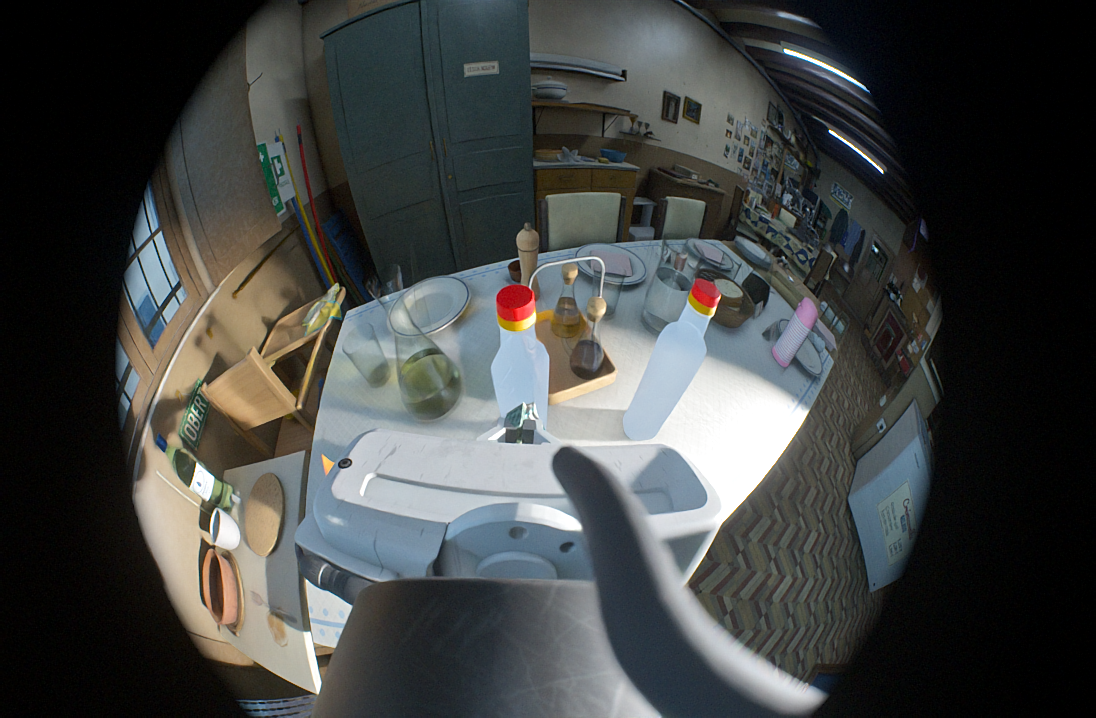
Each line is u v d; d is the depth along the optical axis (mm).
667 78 1290
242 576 170
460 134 1079
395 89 754
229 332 444
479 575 73
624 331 543
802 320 364
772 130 1587
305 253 1026
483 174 1293
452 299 628
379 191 1121
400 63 654
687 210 835
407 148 1023
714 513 71
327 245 1236
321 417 421
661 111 1559
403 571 65
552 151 1506
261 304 650
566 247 815
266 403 401
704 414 403
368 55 533
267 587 190
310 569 50
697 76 1228
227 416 340
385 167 1045
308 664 127
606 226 797
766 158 1969
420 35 572
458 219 1443
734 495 302
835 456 818
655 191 2055
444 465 108
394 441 119
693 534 65
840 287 2488
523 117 1109
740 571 676
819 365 426
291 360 863
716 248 836
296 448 556
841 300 2381
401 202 1225
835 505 620
